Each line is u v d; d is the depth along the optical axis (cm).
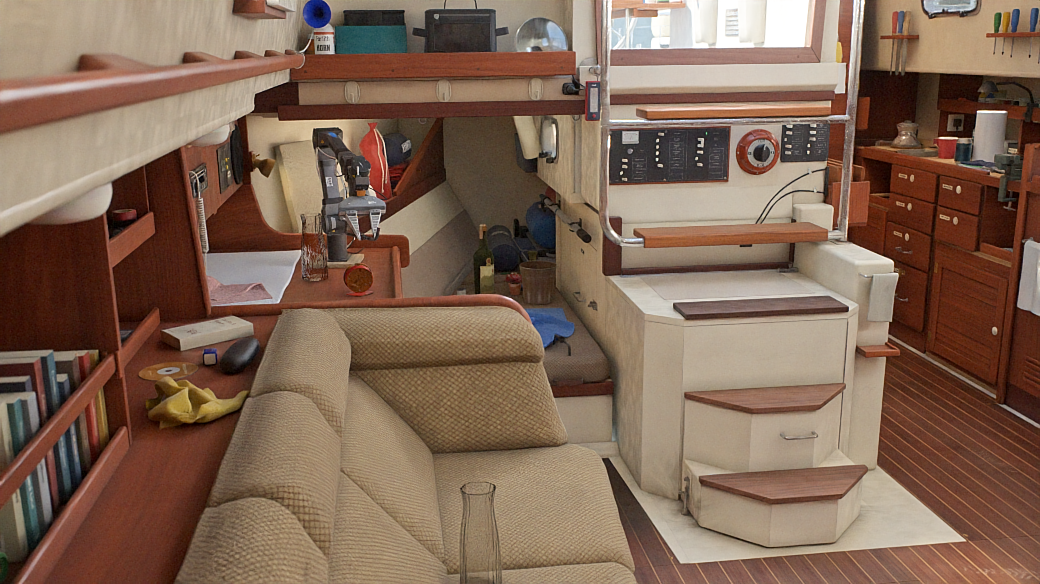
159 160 234.8
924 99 547.4
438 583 178.9
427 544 193.8
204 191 272.0
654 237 328.4
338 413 188.4
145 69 100.1
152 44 123.0
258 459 148.1
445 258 449.1
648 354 305.4
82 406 143.7
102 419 162.1
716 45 457.1
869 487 318.5
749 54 341.7
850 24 489.1
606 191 323.3
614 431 352.8
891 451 346.2
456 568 195.4
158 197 236.9
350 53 329.5
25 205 84.8
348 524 166.8
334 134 312.0
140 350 219.9
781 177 356.3
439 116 333.4
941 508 303.6
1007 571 267.2
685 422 302.7
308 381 186.0
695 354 299.4
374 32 329.7
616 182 347.7
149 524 139.2
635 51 336.2
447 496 222.6
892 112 554.8
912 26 471.6
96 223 156.8
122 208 233.5
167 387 181.7
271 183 351.7
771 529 278.1
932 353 445.3
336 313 244.7
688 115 320.8
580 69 334.6
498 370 245.9
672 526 294.3
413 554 178.5
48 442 129.1
